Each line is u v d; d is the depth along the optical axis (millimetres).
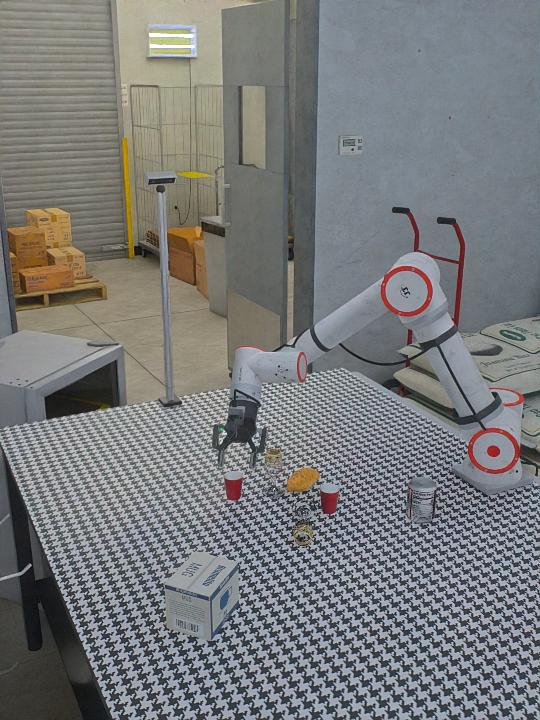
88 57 7510
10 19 7111
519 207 4566
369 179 4027
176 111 8096
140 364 5191
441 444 2265
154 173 2298
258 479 2068
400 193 4143
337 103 3812
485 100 4222
